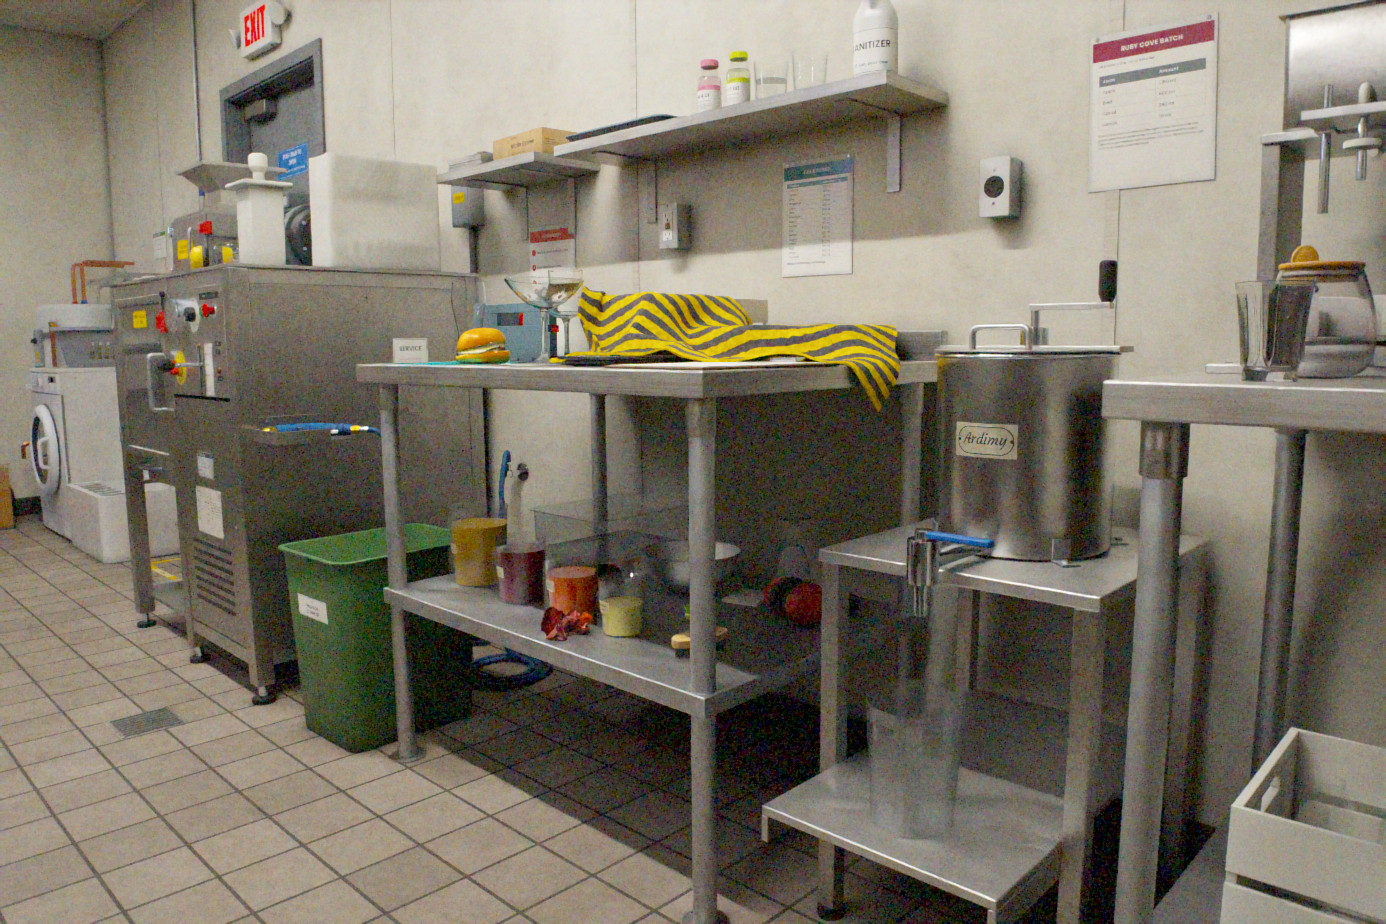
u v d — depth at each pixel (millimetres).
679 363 1593
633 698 2548
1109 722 1659
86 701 2518
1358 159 1098
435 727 2359
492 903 1607
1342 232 1416
